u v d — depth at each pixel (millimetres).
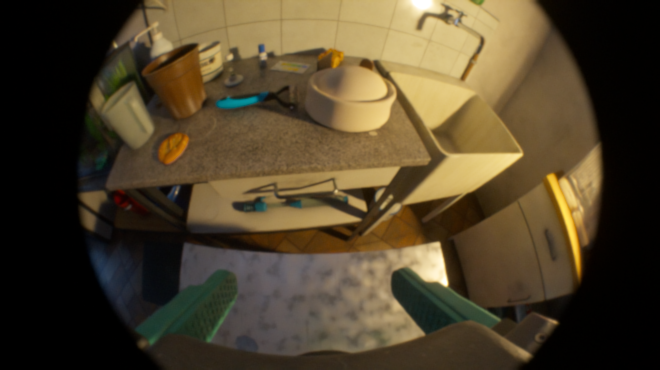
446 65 694
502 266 669
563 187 413
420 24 521
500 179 1101
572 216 351
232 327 228
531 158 805
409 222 1223
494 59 642
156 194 476
